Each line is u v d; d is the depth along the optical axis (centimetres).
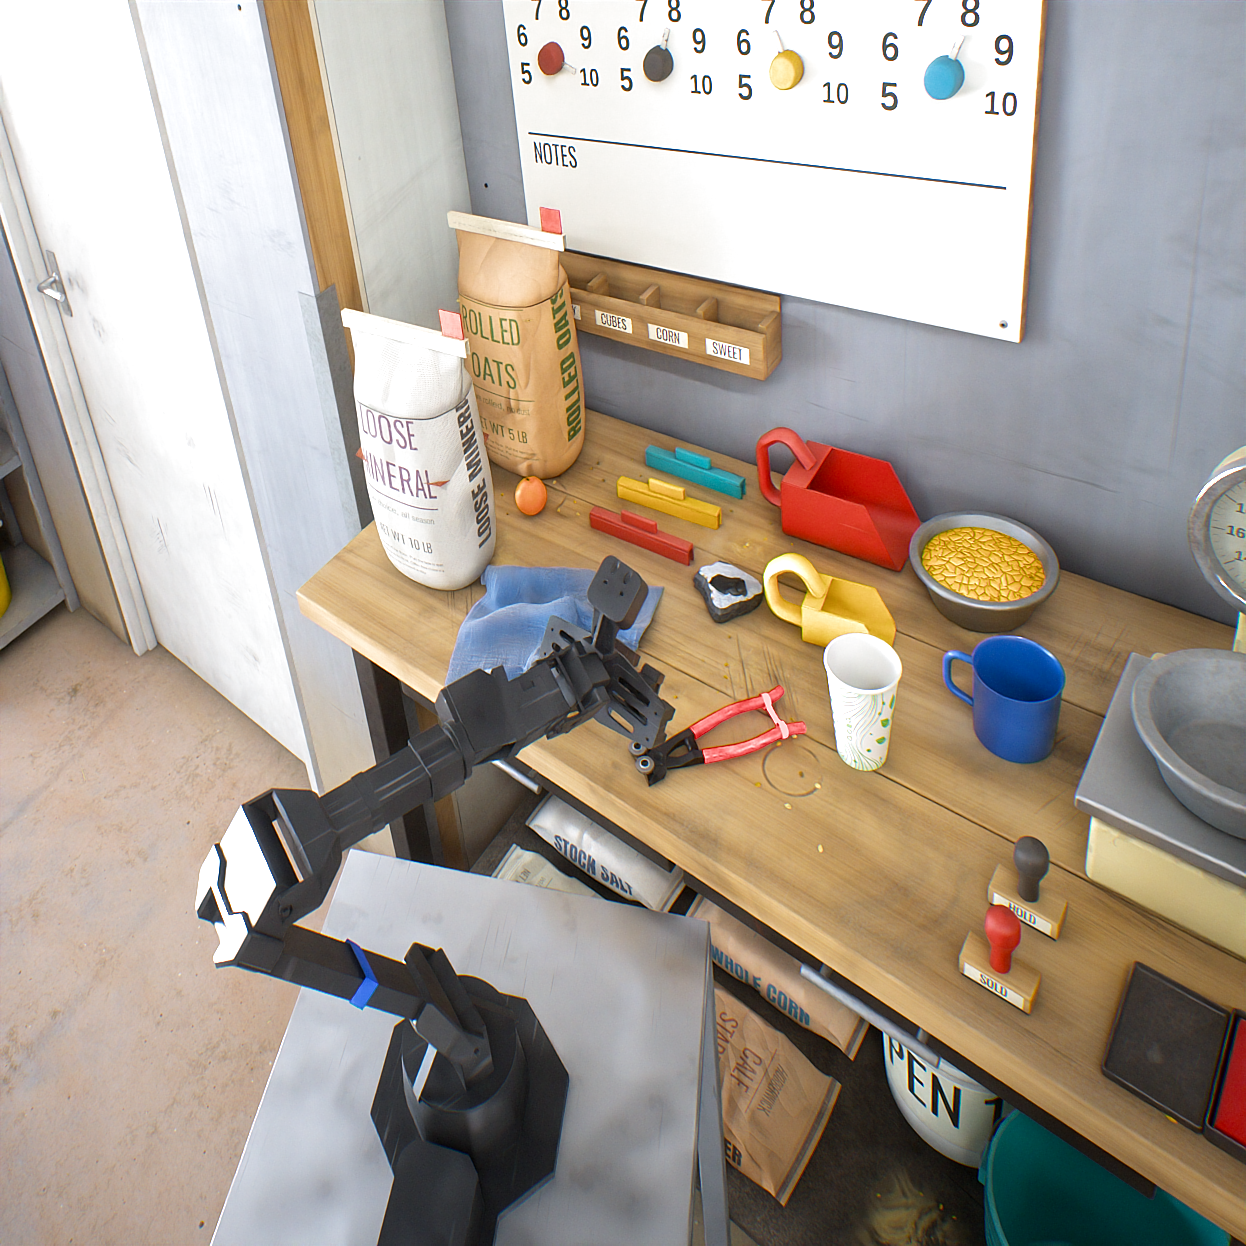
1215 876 94.8
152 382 247.8
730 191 151.6
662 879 188.5
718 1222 138.8
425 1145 104.3
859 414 151.5
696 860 117.0
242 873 89.8
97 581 315.6
